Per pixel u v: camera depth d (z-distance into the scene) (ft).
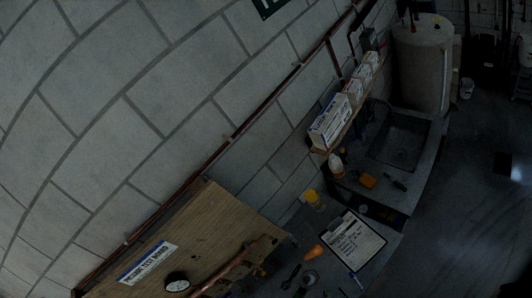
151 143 1.902
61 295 0.998
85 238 1.459
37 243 1.011
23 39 0.986
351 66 3.749
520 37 2.341
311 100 3.165
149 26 1.721
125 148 1.747
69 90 1.362
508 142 2.756
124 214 1.768
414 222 3.793
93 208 1.550
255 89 2.530
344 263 2.298
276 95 2.738
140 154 1.845
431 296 1.757
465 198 3.096
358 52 3.861
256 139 2.663
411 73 4.079
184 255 1.782
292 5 2.660
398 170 3.010
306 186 3.559
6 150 0.917
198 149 2.214
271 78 2.644
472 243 2.008
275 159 2.931
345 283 2.009
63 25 1.231
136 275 1.444
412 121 3.674
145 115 1.837
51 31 1.166
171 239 1.673
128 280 1.382
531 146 1.779
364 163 3.565
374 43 3.772
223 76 2.259
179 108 2.030
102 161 1.612
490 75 4.060
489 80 4.188
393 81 5.521
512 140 2.636
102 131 1.596
